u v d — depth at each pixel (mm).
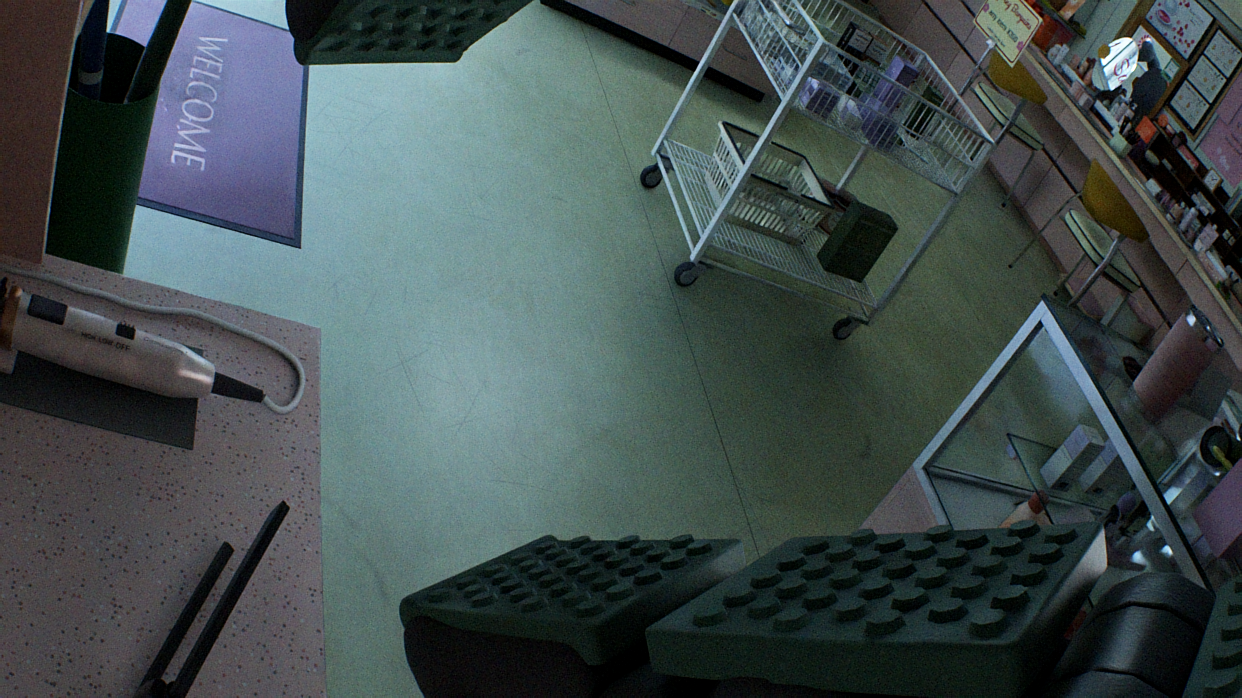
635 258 2833
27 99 539
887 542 83
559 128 3126
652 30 3908
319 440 669
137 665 487
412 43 111
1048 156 5579
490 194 2655
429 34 109
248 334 689
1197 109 4899
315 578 594
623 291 2683
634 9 3827
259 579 570
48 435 543
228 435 627
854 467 2717
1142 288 4788
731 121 3975
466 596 103
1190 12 4990
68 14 514
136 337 584
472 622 97
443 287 2284
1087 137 5026
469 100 2944
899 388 3192
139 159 1466
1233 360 4005
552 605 93
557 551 112
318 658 558
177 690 429
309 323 1972
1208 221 4640
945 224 4652
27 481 514
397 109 2696
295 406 671
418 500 1825
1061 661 66
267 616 557
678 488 2254
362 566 1657
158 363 589
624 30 3935
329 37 102
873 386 3100
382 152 2517
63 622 474
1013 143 5803
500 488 1960
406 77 2841
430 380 2057
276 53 2555
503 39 3365
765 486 2436
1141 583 70
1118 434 1395
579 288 2580
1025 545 74
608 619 86
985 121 6051
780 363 2876
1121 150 4855
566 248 2675
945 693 60
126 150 1413
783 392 2778
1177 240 4375
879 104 2755
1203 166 4828
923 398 3243
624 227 2919
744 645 72
